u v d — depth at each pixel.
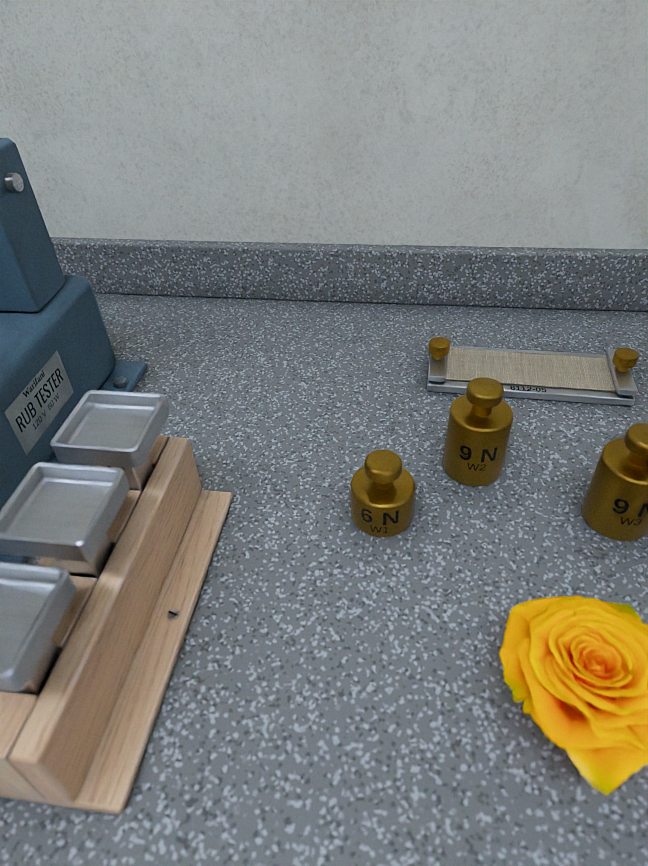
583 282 0.601
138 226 0.653
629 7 0.471
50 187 0.639
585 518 0.415
